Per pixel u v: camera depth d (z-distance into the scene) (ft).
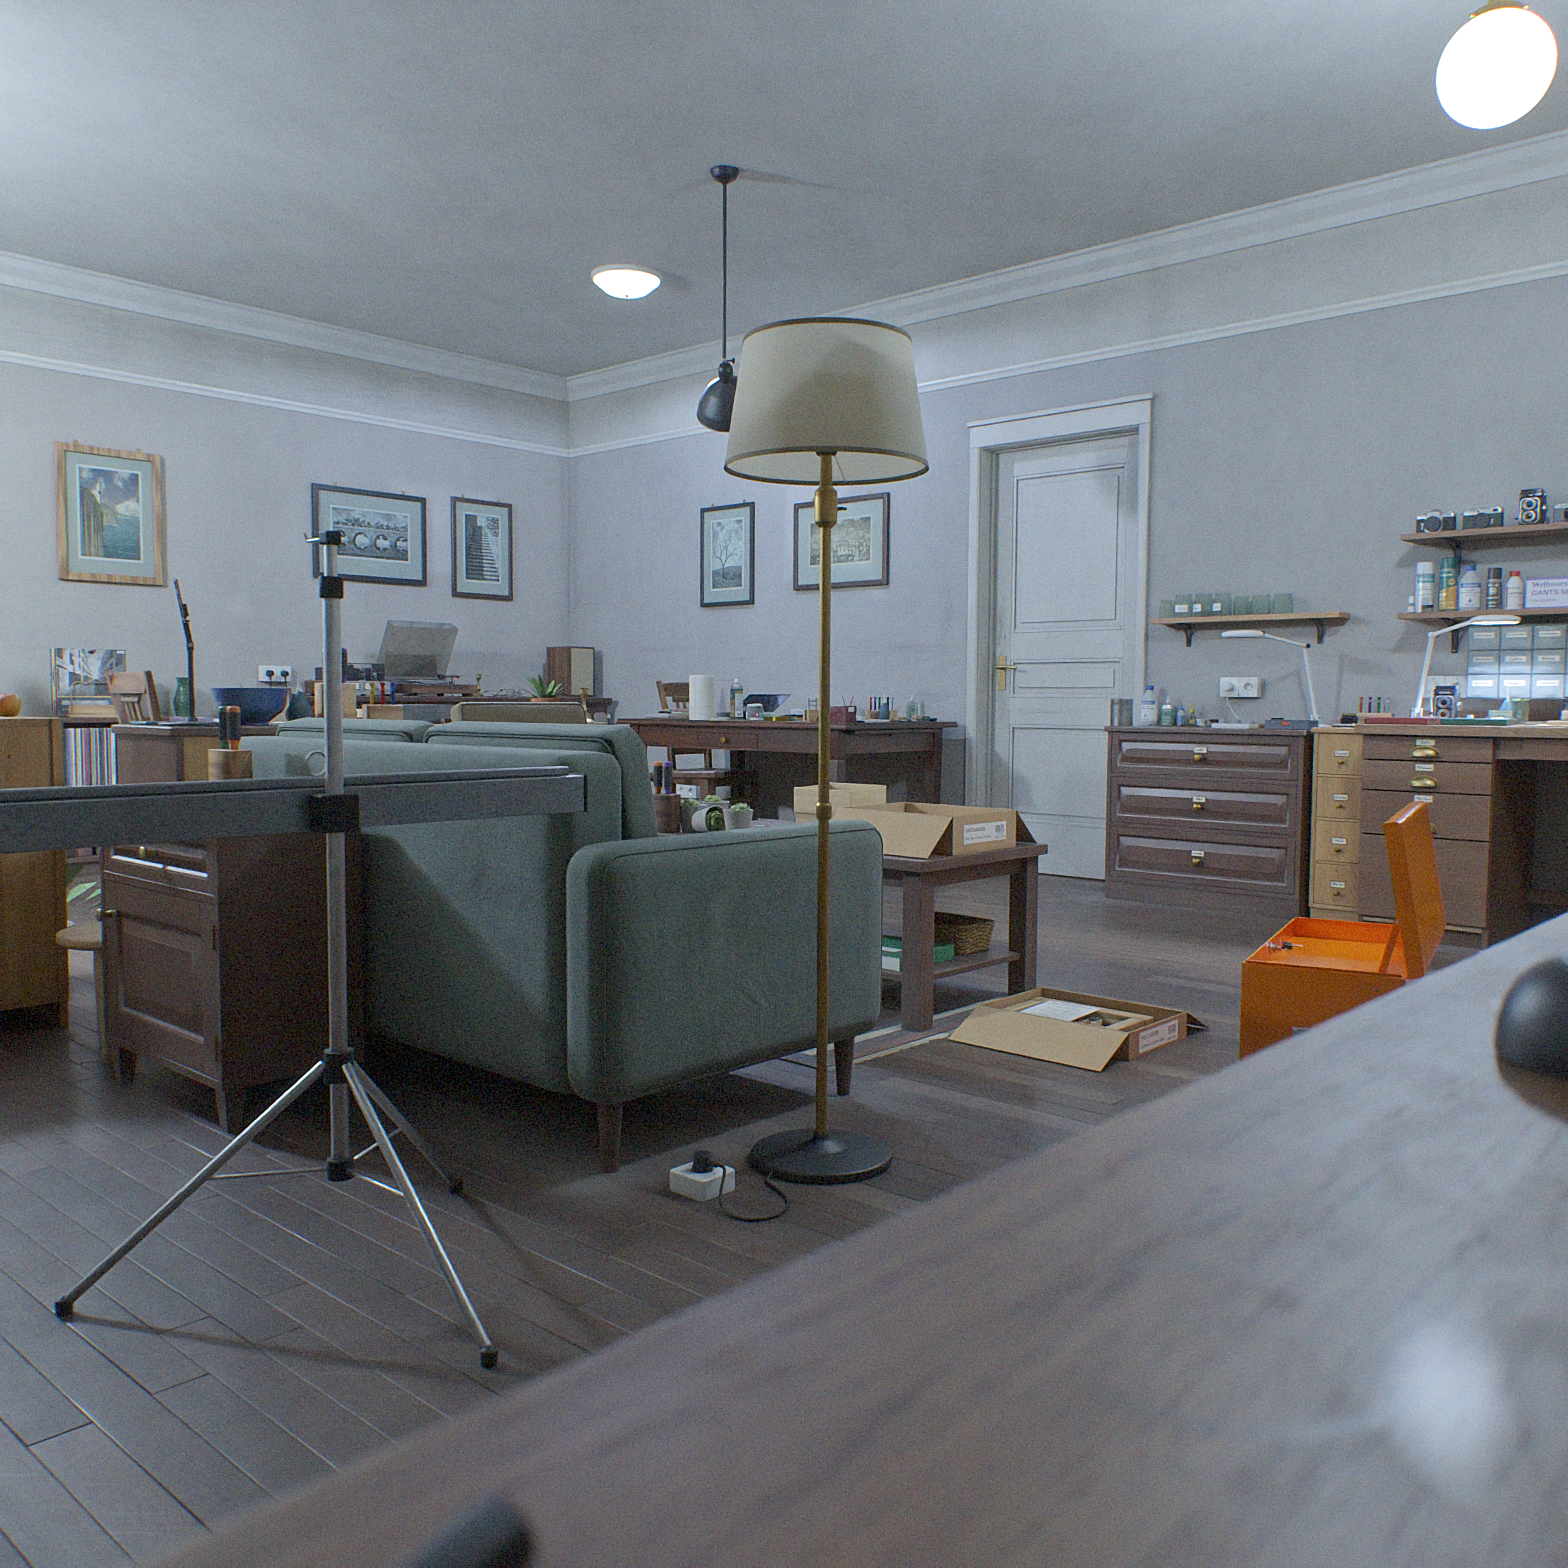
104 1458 5.001
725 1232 7.145
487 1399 5.434
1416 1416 0.750
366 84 14.792
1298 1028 8.852
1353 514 17.940
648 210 18.569
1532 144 16.052
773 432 7.508
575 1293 6.403
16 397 20.971
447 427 26.666
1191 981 13.603
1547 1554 0.629
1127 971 14.083
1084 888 20.273
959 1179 7.956
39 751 11.194
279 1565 0.616
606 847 7.810
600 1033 7.767
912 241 19.765
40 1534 4.544
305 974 9.001
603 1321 6.118
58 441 21.377
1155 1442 0.722
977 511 21.900
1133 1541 0.637
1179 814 18.472
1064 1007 11.716
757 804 24.885
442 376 26.528
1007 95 14.971
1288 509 18.522
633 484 27.566
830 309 23.243
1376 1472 0.695
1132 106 15.230
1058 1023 10.921
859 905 9.342
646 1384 0.780
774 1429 0.733
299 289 22.273
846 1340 0.835
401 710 12.828
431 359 26.088
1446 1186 1.107
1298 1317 0.870
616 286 21.149
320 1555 0.623
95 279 21.472
